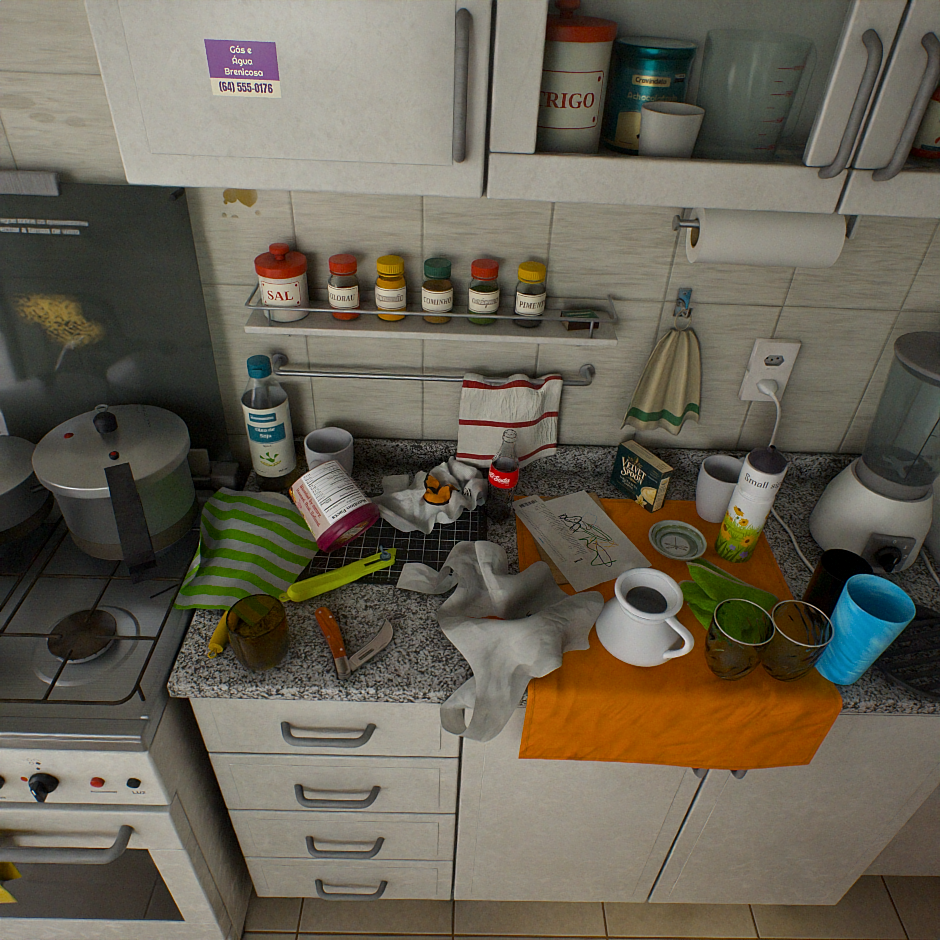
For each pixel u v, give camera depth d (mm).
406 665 1010
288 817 1243
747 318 1206
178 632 1064
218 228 1111
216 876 1258
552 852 1324
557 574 1156
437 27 698
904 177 786
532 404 1217
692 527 1229
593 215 1100
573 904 1578
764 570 1187
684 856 1337
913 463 1073
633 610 976
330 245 1128
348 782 1168
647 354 1248
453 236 1120
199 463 1291
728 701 987
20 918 1280
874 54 686
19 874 1100
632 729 1022
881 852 1459
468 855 1333
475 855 1331
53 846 1101
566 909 1570
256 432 1213
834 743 1099
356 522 1101
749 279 1164
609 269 1153
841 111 745
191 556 1149
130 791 1014
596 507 1290
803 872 1378
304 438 1342
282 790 1184
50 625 1076
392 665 1009
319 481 1115
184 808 1095
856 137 761
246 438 1358
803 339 1231
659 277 1162
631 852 1324
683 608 1114
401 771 1147
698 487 1253
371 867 1362
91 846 1101
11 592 1075
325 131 756
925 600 1150
